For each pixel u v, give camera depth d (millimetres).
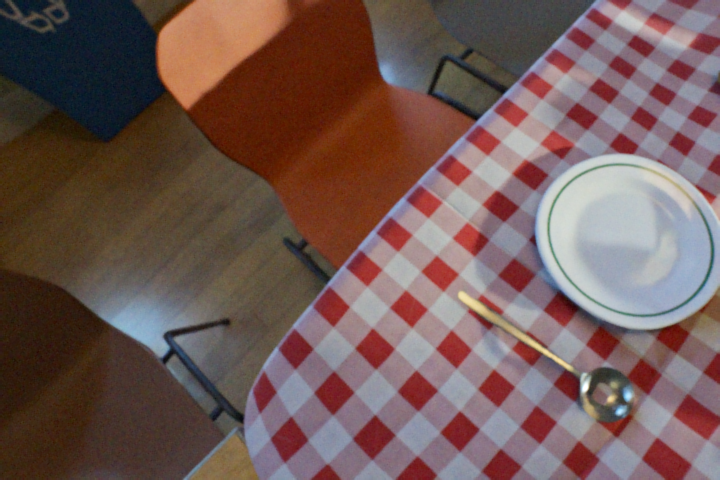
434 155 763
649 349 324
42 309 633
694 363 313
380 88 841
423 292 371
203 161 1419
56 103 1290
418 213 394
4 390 662
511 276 368
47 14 1142
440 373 347
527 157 404
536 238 364
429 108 807
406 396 343
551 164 399
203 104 629
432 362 351
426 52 1439
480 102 1317
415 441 328
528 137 410
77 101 1336
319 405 349
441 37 1455
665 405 305
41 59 1191
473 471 312
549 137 408
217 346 1147
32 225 1459
